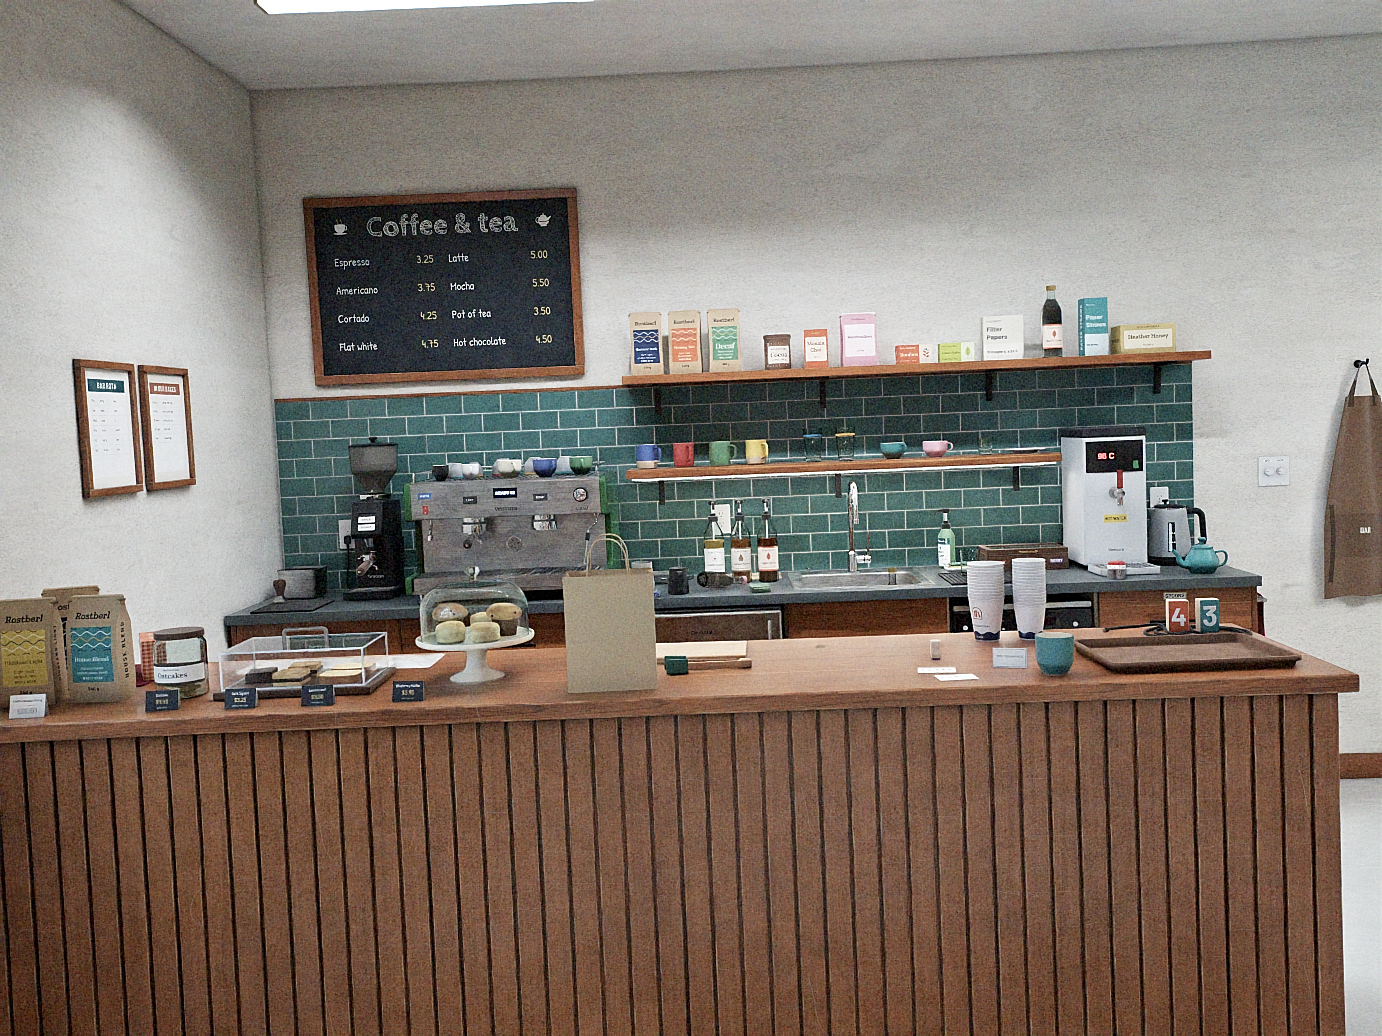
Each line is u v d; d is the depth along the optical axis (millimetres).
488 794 2838
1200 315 4981
